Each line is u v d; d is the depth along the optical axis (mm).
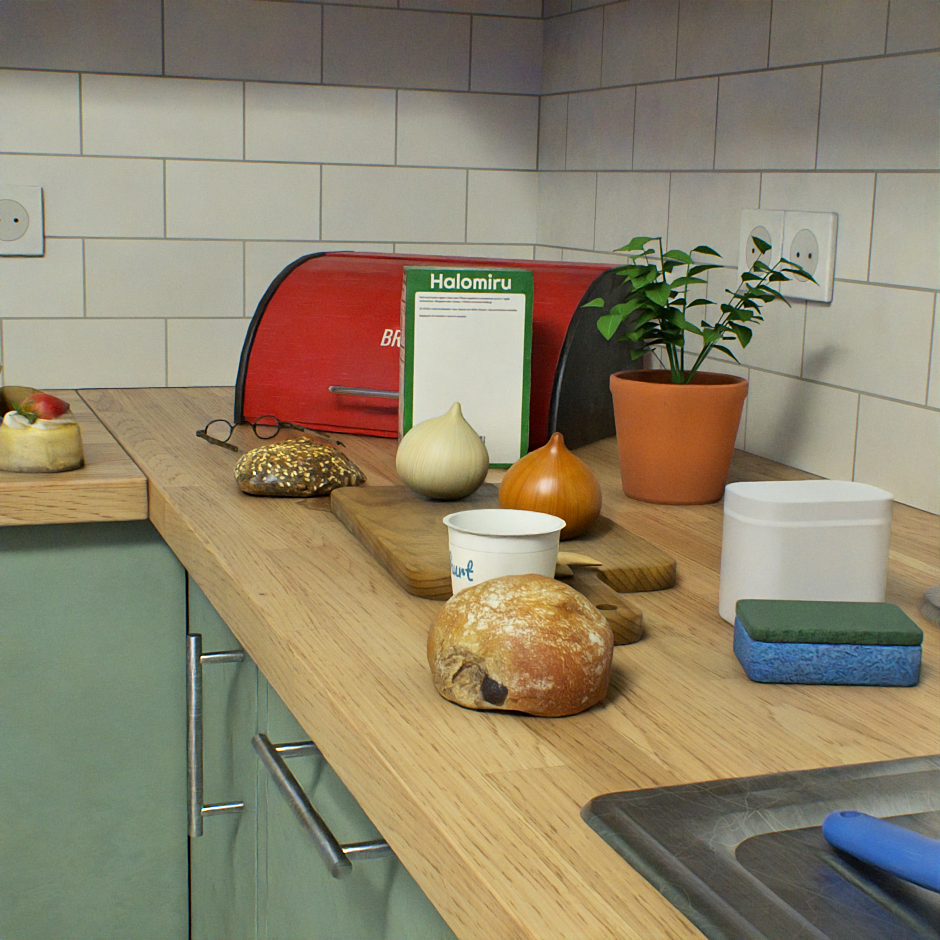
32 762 1448
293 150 1997
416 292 1445
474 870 616
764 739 769
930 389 1329
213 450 1545
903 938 575
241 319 2015
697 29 1685
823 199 1470
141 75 1915
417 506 1216
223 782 1337
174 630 1471
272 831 1158
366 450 1571
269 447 1344
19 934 1475
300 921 1084
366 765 758
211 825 1401
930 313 1325
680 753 747
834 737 775
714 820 663
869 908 598
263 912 1201
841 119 1437
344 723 794
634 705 815
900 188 1357
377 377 1643
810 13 1478
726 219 1643
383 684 837
